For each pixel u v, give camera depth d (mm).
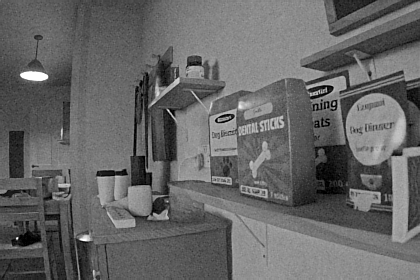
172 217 875
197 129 1084
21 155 3859
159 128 1316
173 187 660
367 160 253
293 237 573
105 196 1120
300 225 265
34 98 4079
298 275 549
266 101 379
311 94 440
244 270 756
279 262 613
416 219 163
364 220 224
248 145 429
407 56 337
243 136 445
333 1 443
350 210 271
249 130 426
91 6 2039
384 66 376
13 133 3826
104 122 2021
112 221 807
